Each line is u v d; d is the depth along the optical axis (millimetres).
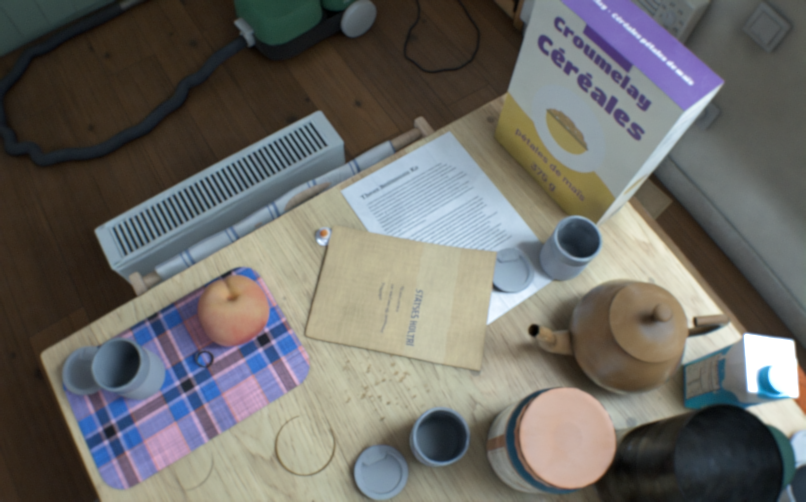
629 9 524
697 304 690
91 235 1519
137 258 1093
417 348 656
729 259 1538
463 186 748
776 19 1065
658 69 495
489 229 724
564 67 578
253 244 708
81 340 652
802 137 1160
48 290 1451
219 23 1839
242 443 612
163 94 1716
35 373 1361
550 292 693
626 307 566
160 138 1651
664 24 1248
